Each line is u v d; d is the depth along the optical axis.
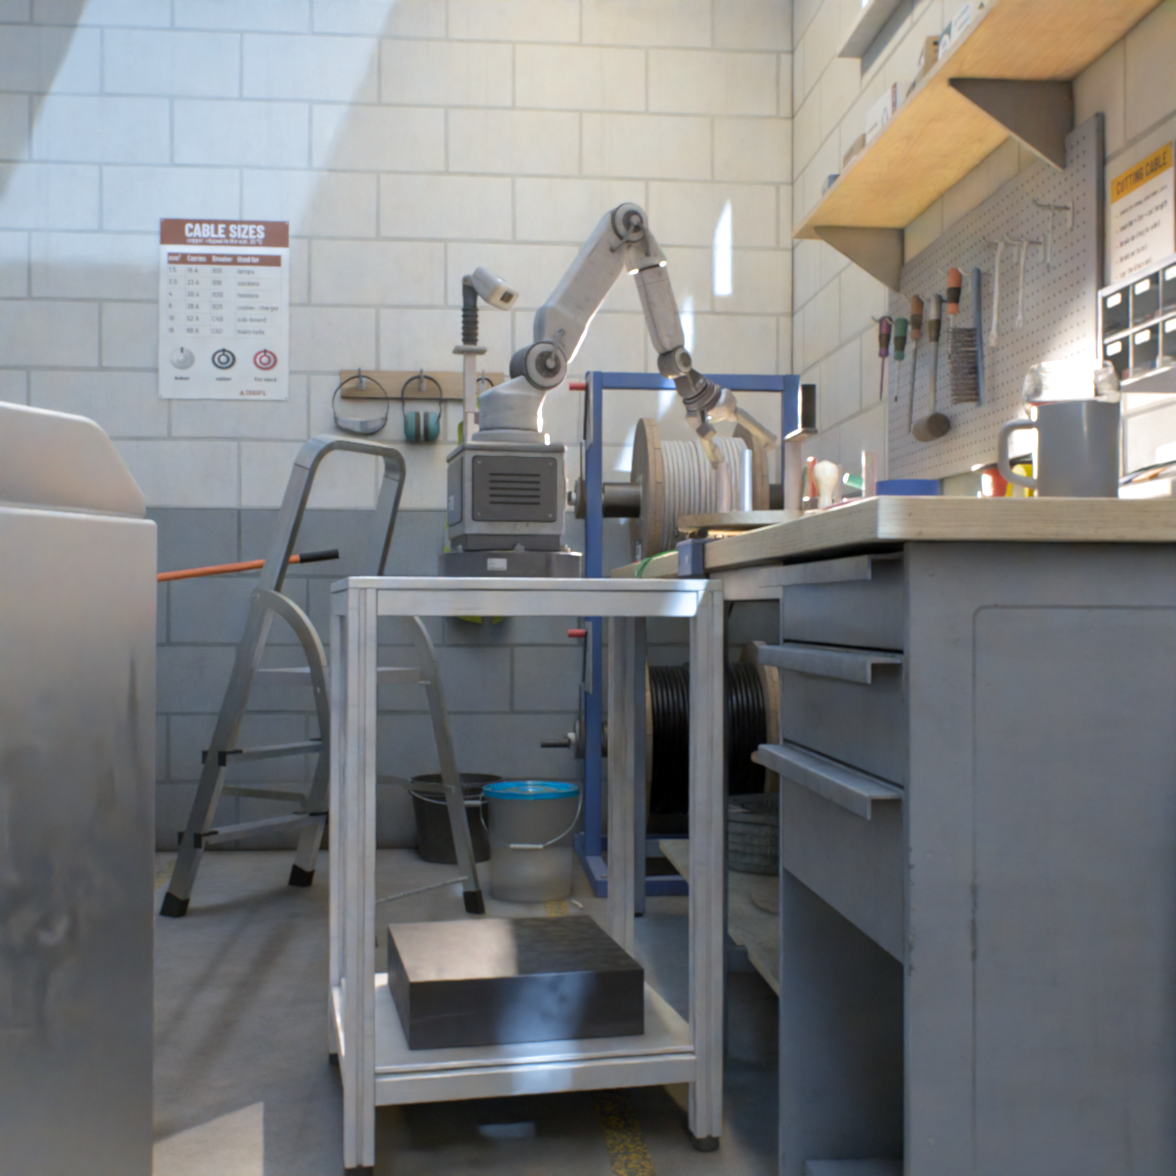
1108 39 2.347
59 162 4.541
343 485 4.604
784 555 1.666
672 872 4.209
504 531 2.155
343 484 4.604
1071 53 2.407
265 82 4.598
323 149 4.611
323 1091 2.288
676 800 4.109
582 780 4.659
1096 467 1.325
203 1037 2.575
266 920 3.544
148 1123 1.349
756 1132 2.115
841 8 4.126
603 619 4.669
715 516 2.168
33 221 4.531
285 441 4.591
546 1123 2.149
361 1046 1.932
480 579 1.969
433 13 4.646
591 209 4.682
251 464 4.579
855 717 1.491
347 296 4.612
